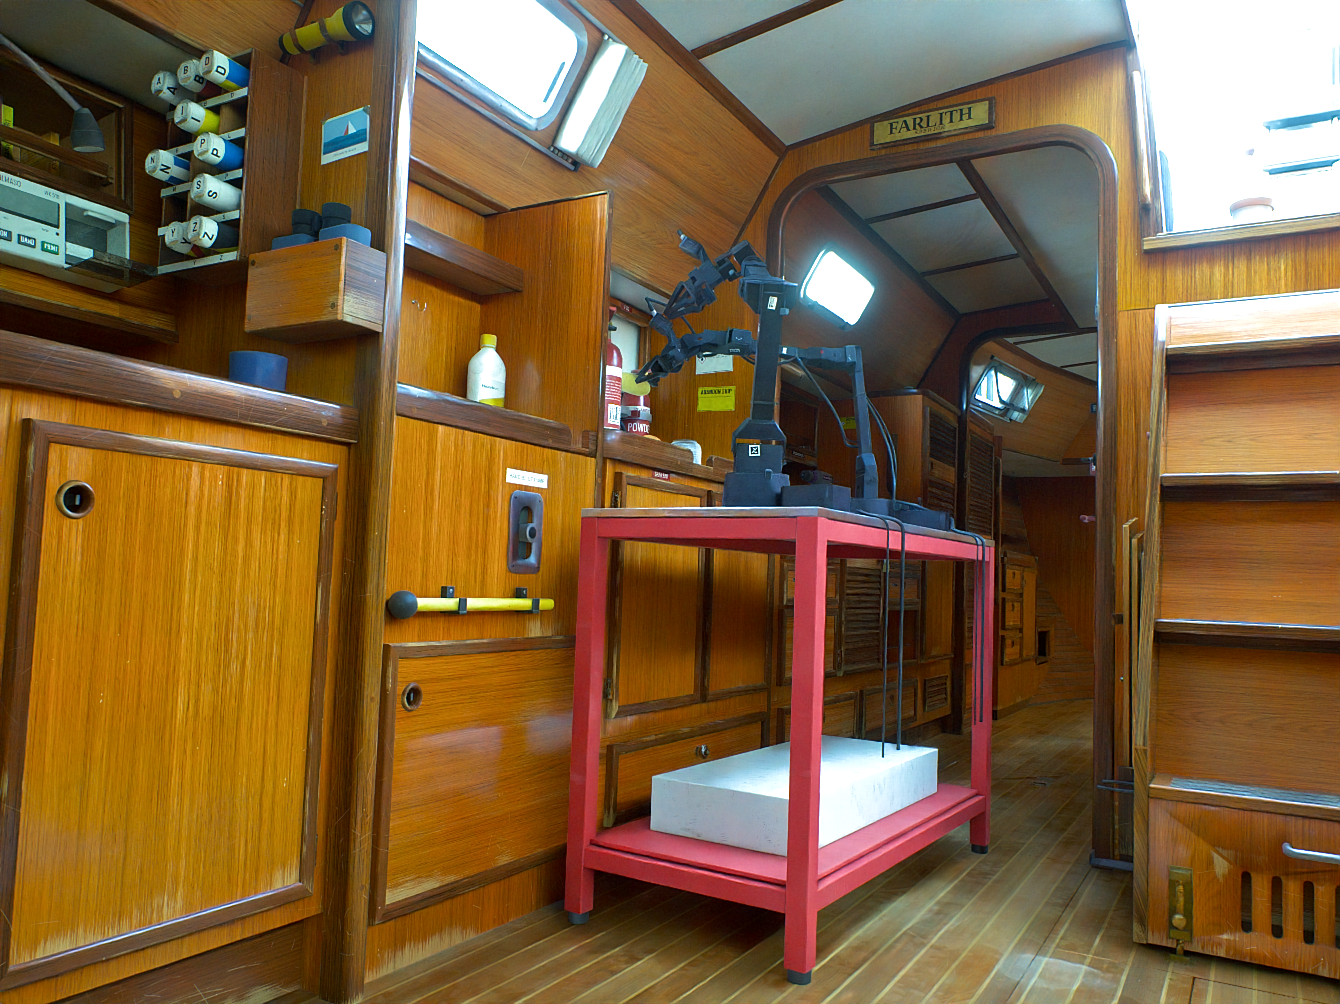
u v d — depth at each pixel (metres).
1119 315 2.416
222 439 1.348
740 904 1.981
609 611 2.111
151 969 1.303
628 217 2.549
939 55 2.490
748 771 2.019
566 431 1.983
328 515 1.477
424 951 1.644
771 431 1.946
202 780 1.308
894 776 2.153
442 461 1.681
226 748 1.338
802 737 1.617
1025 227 3.148
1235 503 2.085
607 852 1.805
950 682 4.446
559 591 1.962
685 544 2.131
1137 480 2.369
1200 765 1.918
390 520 1.581
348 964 1.457
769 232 2.889
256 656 1.379
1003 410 5.409
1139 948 1.817
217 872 1.327
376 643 1.502
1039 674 5.925
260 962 1.445
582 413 2.104
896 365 4.338
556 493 1.954
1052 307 4.376
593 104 2.171
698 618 2.410
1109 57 2.472
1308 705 1.878
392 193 1.532
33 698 1.128
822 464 4.268
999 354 5.052
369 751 1.490
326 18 1.579
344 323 1.471
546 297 2.174
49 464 1.143
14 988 1.123
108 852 1.201
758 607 2.711
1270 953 1.714
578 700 1.861
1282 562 1.998
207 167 1.645
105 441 1.191
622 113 2.234
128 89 1.732
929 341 4.472
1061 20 2.368
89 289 1.653
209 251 1.592
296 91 1.635
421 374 2.104
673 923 1.857
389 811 1.551
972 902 2.050
